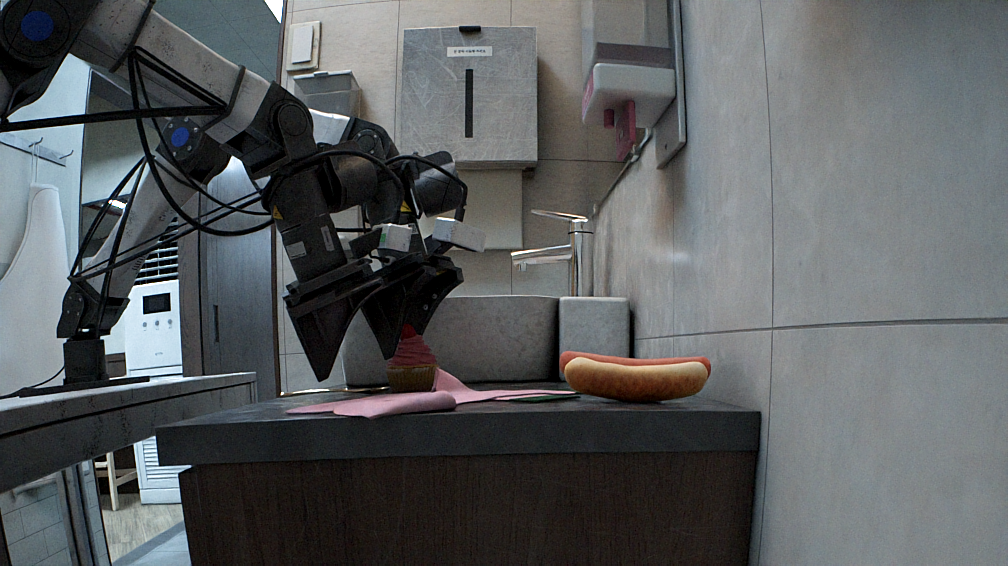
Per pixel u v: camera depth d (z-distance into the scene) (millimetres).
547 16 1074
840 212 295
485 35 986
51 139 1475
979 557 208
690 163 538
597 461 430
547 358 840
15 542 1496
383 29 1053
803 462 365
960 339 213
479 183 1120
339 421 403
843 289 303
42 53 273
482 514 432
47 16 265
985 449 204
